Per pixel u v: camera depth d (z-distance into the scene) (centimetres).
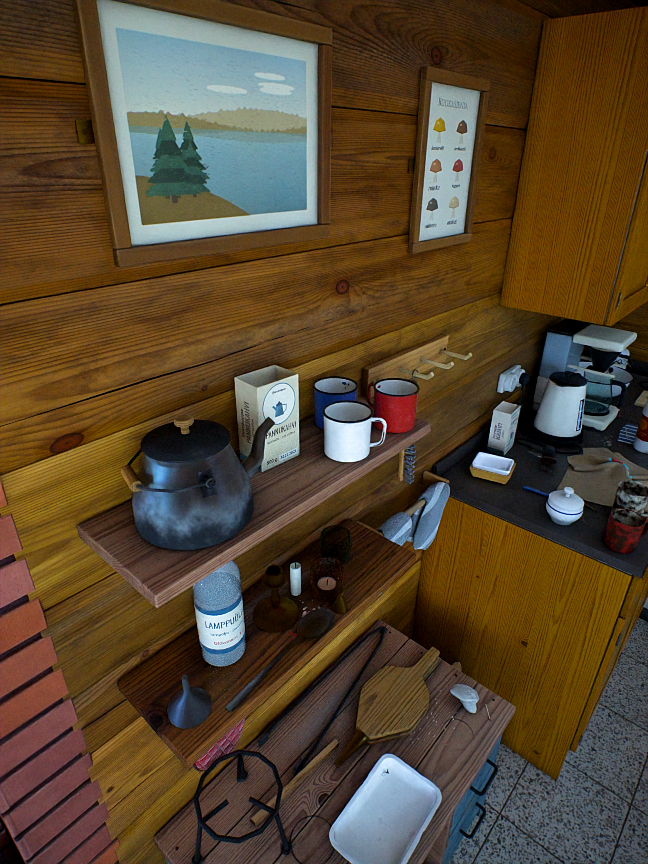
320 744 131.5
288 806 118.8
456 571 170.7
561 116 134.7
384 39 92.3
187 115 69.3
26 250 60.6
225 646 91.9
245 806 118.7
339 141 92.0
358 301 109.9
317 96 84.4
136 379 76.6
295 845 112.0
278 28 73.9
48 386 67.3
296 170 85.9
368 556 121.0
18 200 58.4
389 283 116.2
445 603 178.9
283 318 95.1
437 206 119.8
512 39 123.0
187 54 66.7
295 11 77.2
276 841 112.6
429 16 99.2
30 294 63.0
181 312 78.8
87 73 58.1
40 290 63.5
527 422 201.0
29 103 56.4
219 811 117.7
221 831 114.2
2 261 59.1
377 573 116.1
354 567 117.7
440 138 112.7
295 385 88.0
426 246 119.3
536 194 144.9
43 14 54.7
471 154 123.8
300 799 120.1
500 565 158.0
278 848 111.4
